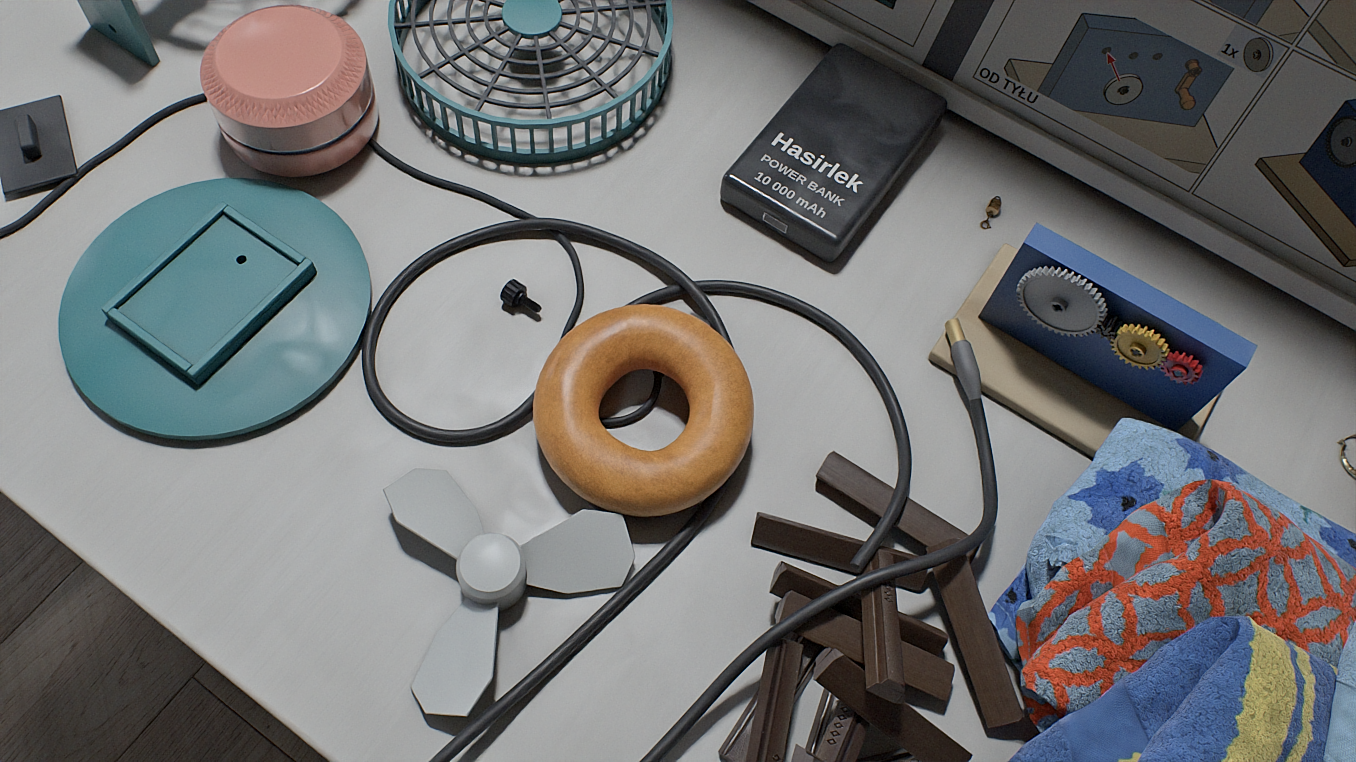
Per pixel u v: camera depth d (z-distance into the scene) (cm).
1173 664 43.9
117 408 52.3
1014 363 56.2
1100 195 62.5
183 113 61.8
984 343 56.6
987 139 64.0
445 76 59.8
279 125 56.0
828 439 54.5
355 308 55.5
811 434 54.6
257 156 58.3
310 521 51.2
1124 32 58.5
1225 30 56.2
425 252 58.4
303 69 57.0
